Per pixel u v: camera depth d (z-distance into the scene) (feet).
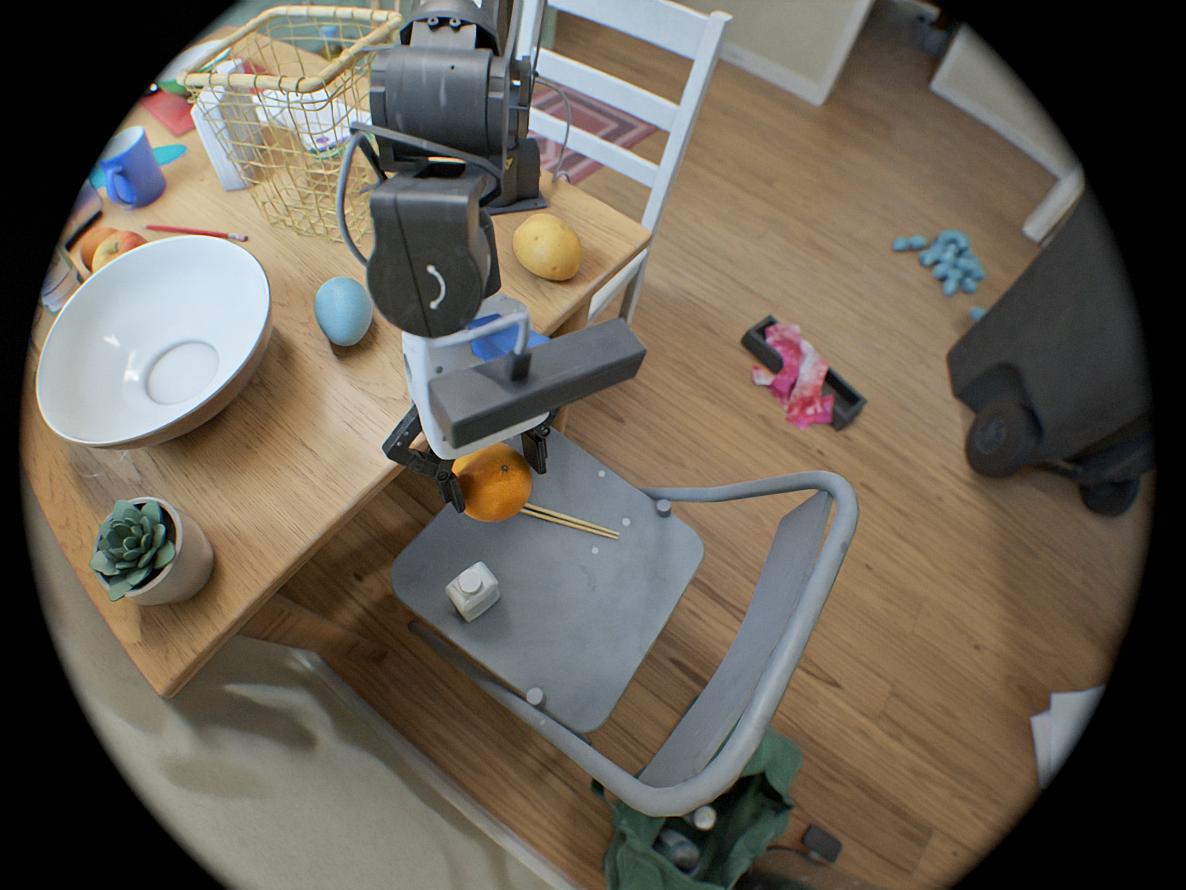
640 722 3.477
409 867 1.658
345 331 1.596
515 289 1.936
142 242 1.594
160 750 1.096
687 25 2.528
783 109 7.989
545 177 2.290
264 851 1.088
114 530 1.079
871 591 4.159
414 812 2.241
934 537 4.487
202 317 1.608
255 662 2.364
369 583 3.674
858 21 6.899
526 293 1.933
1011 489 4.882
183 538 1.150
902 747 3.577
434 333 0.856
